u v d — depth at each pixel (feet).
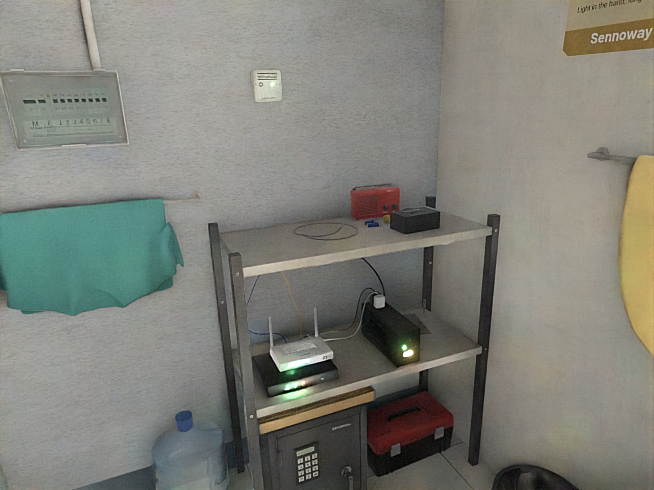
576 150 4.283
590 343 4.450
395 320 5.432
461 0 5.410
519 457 5.640
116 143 4.406
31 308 4.518
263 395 4.858
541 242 4.828
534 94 4.633
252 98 5.092
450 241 5.014
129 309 5.198
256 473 4.832
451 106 5.862
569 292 4.591
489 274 5.377
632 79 3.713
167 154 4.904
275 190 5.493
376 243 4.733
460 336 5.940
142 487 5.888
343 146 5.685
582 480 4.786
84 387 5.240
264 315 5.899
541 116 4.593
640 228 3.534
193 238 5.263
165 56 4.640
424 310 6.587
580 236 4.378
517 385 5.485
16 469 5.192
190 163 5.022
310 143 5.504
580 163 4.264
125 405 5.493
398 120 5.888
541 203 4.753
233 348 5.854
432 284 6.872
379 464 6.040
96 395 5.320
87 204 4.732
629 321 3.738
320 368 5.065
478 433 6.108
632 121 3.763
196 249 5.312
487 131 5.328
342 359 5.494
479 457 6.410
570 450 4.876
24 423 5.087
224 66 4.886
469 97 5.527
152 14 4.495
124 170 4.781
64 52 4.300
